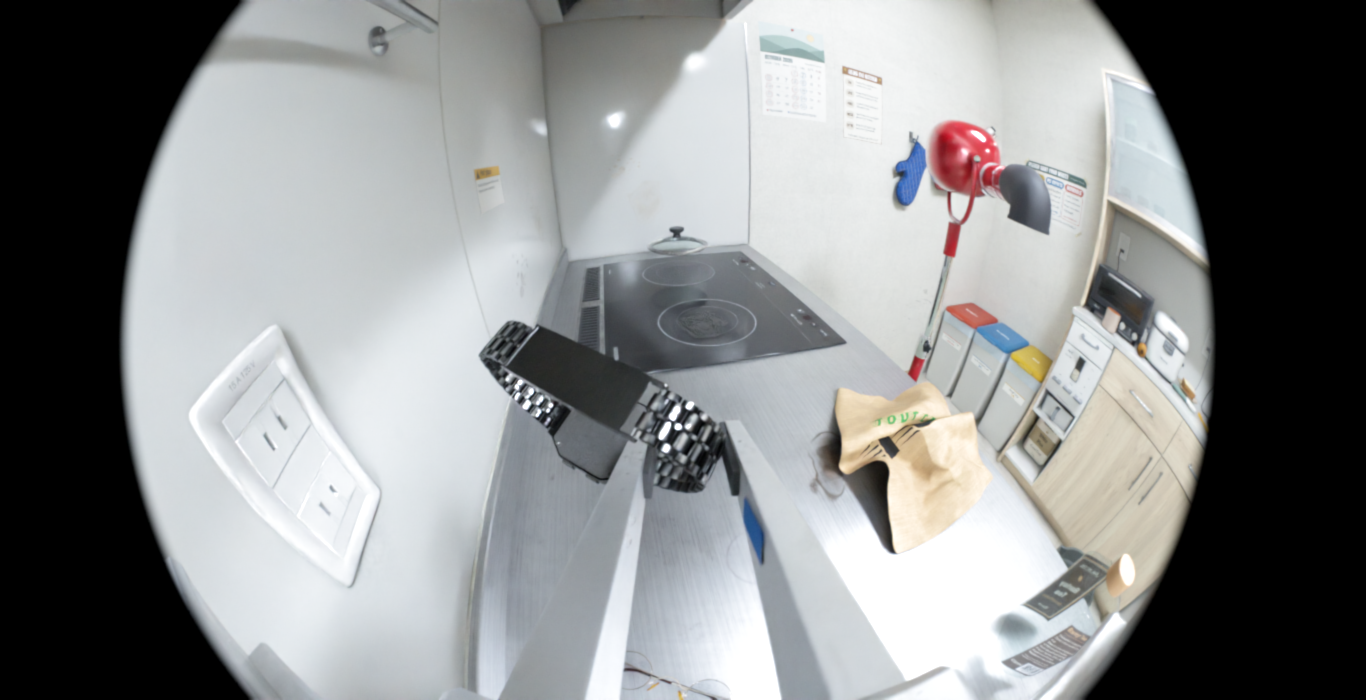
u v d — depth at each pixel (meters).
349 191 0.140
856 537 0.292
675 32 0.775
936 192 1.187
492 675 0.165
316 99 0.085
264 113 0.050
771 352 0.592
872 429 0.357
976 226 1.315
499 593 0.242
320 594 0.071
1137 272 0.394
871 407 0.423
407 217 0.217
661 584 0.275
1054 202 0.840
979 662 0.122
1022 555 0.195
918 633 0.181
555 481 0.385
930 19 0.714
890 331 1.560
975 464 0.313
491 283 0.421
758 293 0.809
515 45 0.480
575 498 0.364
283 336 0.089
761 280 0.880
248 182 0.056
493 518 0.286
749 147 1.013
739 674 0.192
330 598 0.076
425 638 0.131
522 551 0.301
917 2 0.672
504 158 0.483
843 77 0.897
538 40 0.684
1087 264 0.718
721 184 1.071
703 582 0.274
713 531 0.323
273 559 0.052
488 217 0.416
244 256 0.063
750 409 0.480
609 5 0.679
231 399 0.053
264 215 0.072
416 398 0.219
